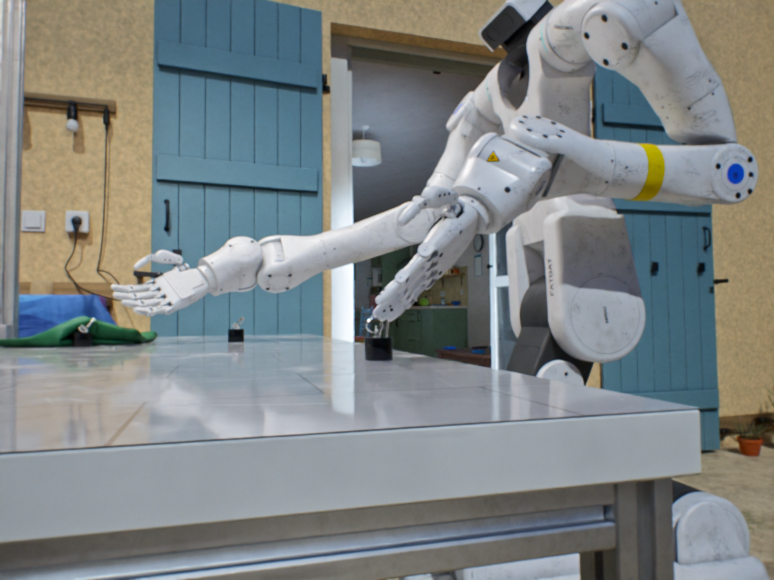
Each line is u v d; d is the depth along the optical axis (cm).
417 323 940.6
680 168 84.3
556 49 93.2
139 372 54.3
